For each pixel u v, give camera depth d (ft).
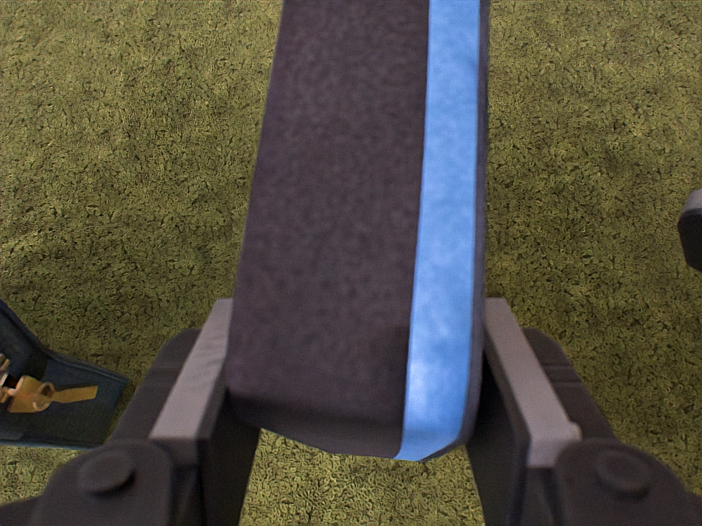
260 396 0.240
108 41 0.914
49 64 0.904
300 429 0.311
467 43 0.268
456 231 0.236
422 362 0.224
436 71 0.263
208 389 0.234
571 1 0.890
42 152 0.850
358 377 0.230
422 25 0.273
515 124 0.820
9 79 0.899
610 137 0.804
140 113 0.864
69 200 0.820
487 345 0.264
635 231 0.754
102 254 0.787
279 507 0.661
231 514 0.244
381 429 0.267
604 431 0.229
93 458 0.186
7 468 0.694
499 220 0.771
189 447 0.209
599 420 0.236
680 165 0.783
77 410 0.599
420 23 0.273
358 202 0.244
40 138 0.859
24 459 0.697
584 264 0.743
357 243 0.239
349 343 0.229
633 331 0.708
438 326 0.225
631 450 0.196
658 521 0.169
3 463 0.697
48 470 0.691
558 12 0.883
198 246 0.783
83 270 0.779
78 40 0.918
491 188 0.788
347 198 0.245
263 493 0.668
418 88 0.261
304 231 0.242
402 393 0.229
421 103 0.258
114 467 0.182
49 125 0.865
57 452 0.697
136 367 0.728
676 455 0.657
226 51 0.896
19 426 0.487
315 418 0.262
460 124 0.253
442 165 0.247
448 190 0.243
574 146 0.803
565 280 0.737
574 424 0.218
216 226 0.792
